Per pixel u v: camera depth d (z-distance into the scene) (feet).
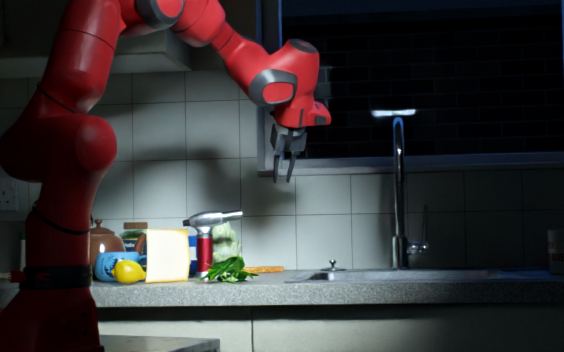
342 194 8.665
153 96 8.903
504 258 8.476
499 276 7.163
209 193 8.809
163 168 8.868
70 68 5.639
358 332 6.737
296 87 7.097
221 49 7.129
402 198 8.233
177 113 8.870
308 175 8.742
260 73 6.950
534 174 8.470
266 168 9.212
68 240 5.510
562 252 7.370
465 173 8.542
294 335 6.789
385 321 6.717
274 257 8.718
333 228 8.664
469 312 6.651
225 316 6.852
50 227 5.485
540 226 8.449
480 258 8.501
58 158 5.408
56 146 5.408
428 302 6.557
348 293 6.624
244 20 8.852
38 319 5.261
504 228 8.485
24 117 5.682
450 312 6.666
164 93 8.891
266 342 6.811
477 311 6.645
